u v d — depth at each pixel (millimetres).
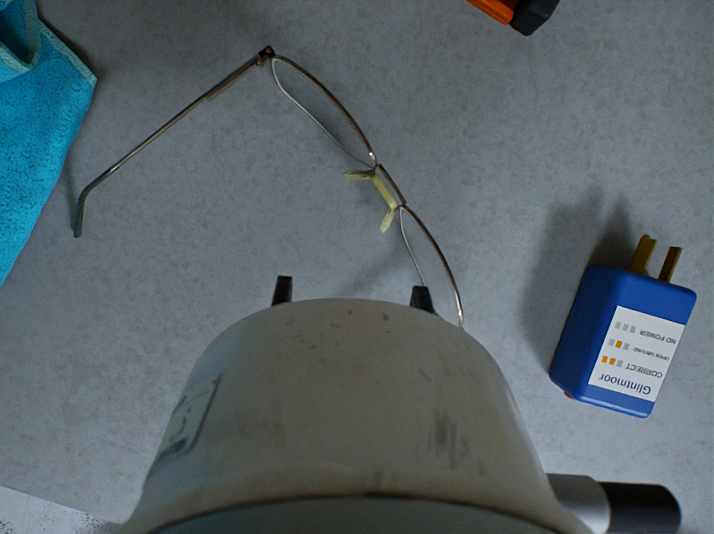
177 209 209
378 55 203
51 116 193
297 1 198
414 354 84
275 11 198
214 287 215
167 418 223
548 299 222
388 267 217
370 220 213
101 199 207
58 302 213
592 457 235
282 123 205
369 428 68
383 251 215
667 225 219
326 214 212
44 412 221
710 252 221
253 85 202
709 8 205
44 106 193
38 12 195
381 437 67
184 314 216
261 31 199
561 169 213
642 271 197
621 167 214
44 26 193
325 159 208
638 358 197
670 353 197
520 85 207
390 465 62
